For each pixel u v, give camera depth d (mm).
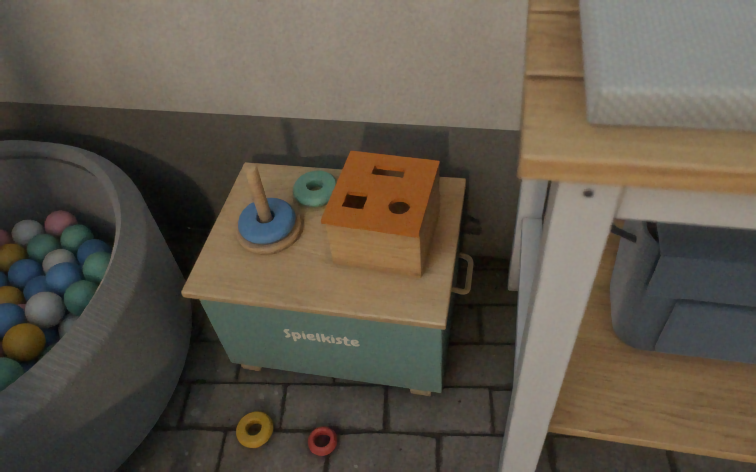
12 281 1260
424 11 945
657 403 838
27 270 1263
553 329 573
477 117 1075
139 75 1163
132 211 1121
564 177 397
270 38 1040
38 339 1094
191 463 1102
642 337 864
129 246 1060
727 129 387
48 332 1158
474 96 1043
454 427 1101
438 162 976
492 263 1340
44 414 904
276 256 1033
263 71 1096
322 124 1161
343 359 1103
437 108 1078
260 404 1167
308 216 1089
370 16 971
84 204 1381
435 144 1141
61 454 970
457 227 1038
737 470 1007
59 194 1377
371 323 992
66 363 920
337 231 942
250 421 1126
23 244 1344
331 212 925
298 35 1024
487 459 1057
